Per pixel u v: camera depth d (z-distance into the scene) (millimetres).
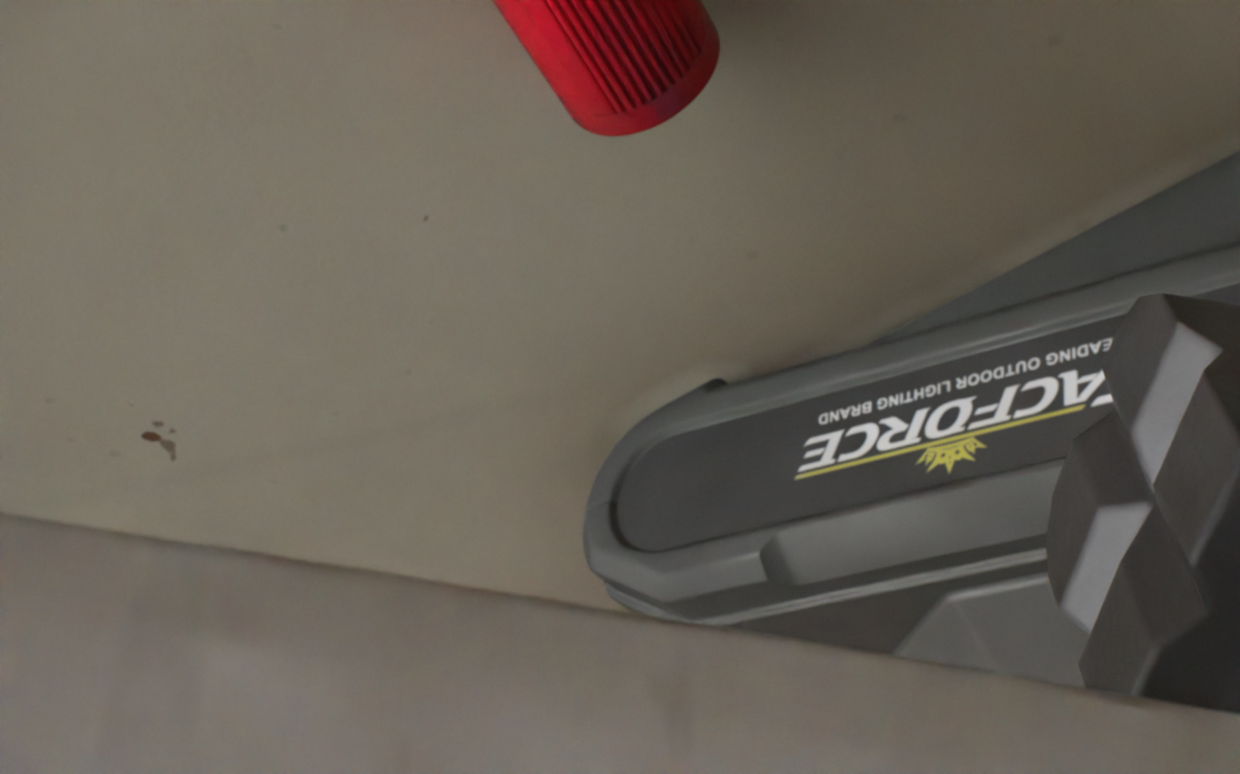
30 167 195
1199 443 100
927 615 207
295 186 199
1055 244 215
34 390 217
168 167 196
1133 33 195
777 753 55
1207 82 201
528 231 206
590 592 253
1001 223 212
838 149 202
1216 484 98
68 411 220
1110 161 207
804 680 59
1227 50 198
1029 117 202
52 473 227
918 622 209
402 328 215
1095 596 112
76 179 196
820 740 56
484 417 227
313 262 207
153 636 53
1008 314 203
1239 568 99
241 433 225
